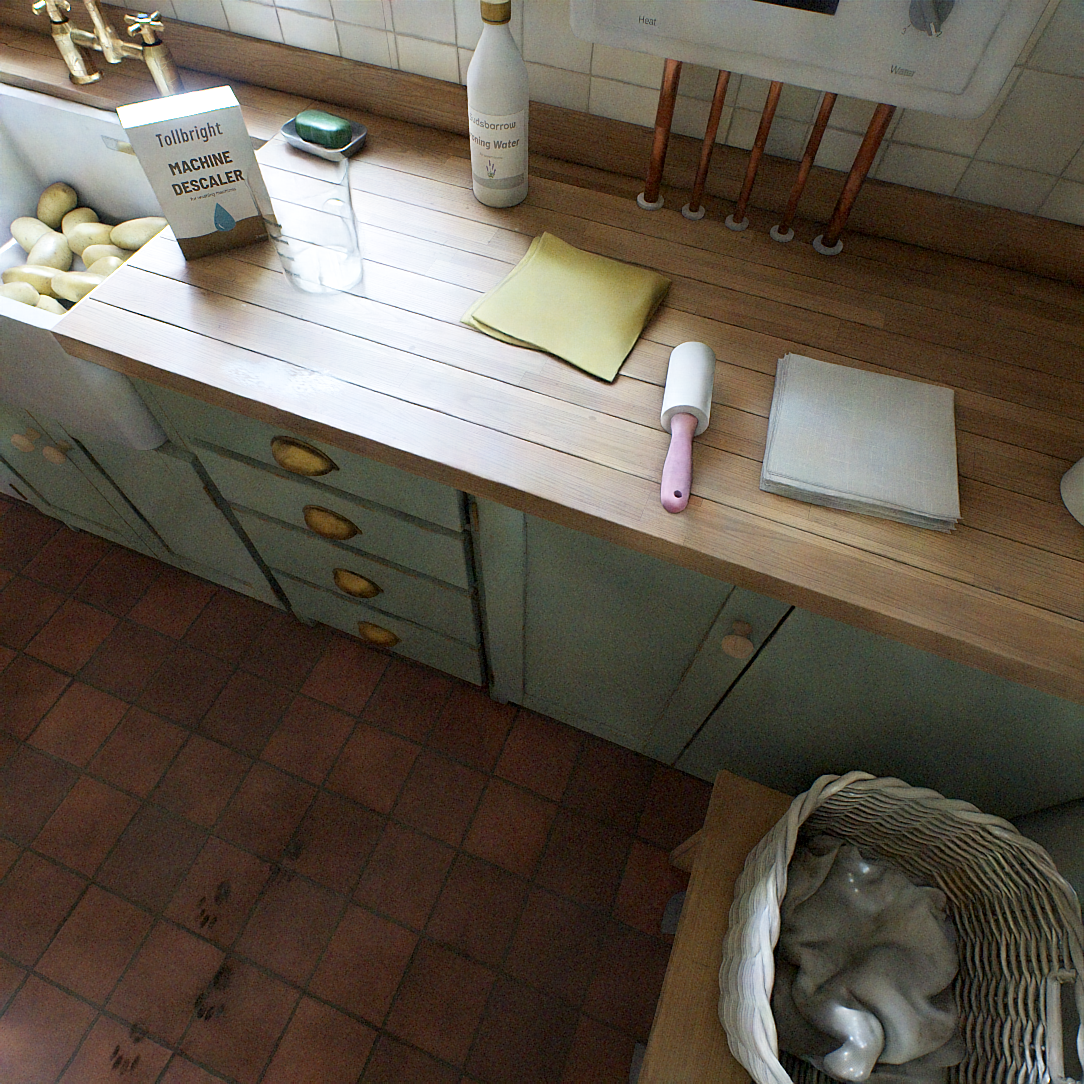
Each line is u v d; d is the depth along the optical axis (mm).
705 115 937
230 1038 1203
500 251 932
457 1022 1222
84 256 1198
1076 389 817
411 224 960
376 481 890
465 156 1055
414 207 982
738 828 1000
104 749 1461
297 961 1265
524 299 875
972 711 788
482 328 847
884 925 797
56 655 1570
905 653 746
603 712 1289
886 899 802
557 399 793
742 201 941
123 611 1632
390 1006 1232
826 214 968
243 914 1304
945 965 759
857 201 939
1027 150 832
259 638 1603
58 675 1545
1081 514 707
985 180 873
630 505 713
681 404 722
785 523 706
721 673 954
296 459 882
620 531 710
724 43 617
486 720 1512
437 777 1445
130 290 874
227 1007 1226
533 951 1282
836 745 999
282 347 825
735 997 788
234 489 1088
